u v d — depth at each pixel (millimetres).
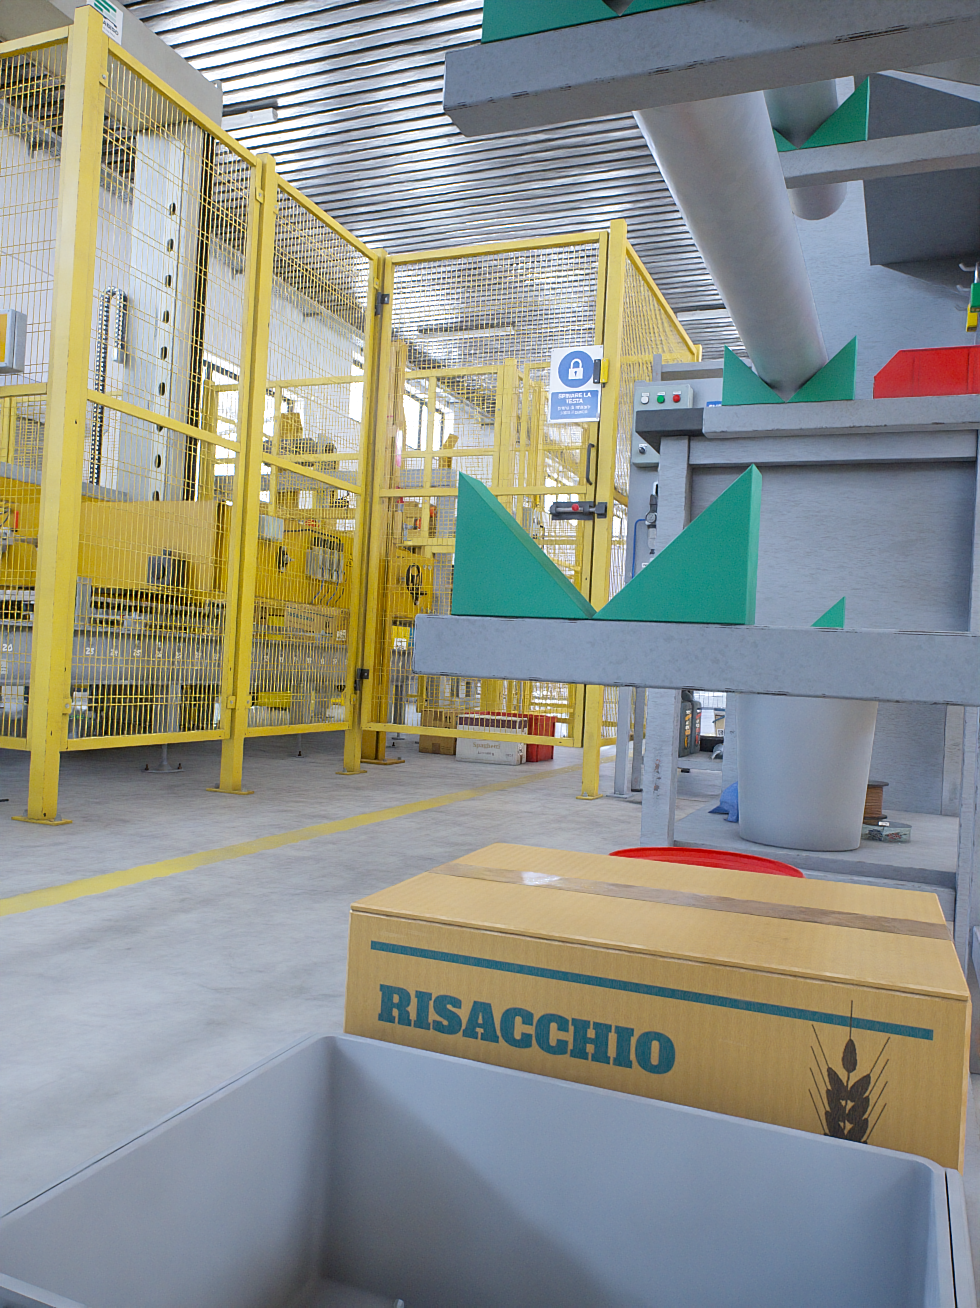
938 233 2060
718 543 442
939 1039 573
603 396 3696
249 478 3327
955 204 1932
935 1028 574
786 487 1579
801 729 1582
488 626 482
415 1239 643
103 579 3784
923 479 1504
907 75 1498
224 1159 573
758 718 1626
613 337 3688
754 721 1632
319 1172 666
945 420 1043
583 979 646
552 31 479
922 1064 576
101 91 2674
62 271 2611
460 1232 631
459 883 786
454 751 5109
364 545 4057
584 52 472
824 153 1096
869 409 1071
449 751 5098
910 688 411
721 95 474
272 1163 618
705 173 645
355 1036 669
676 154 625
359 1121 660
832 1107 592
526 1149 616
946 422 1043
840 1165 548
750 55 443
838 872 1533
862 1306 542
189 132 5979
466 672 485
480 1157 627
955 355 1438
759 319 901
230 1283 583
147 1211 514
